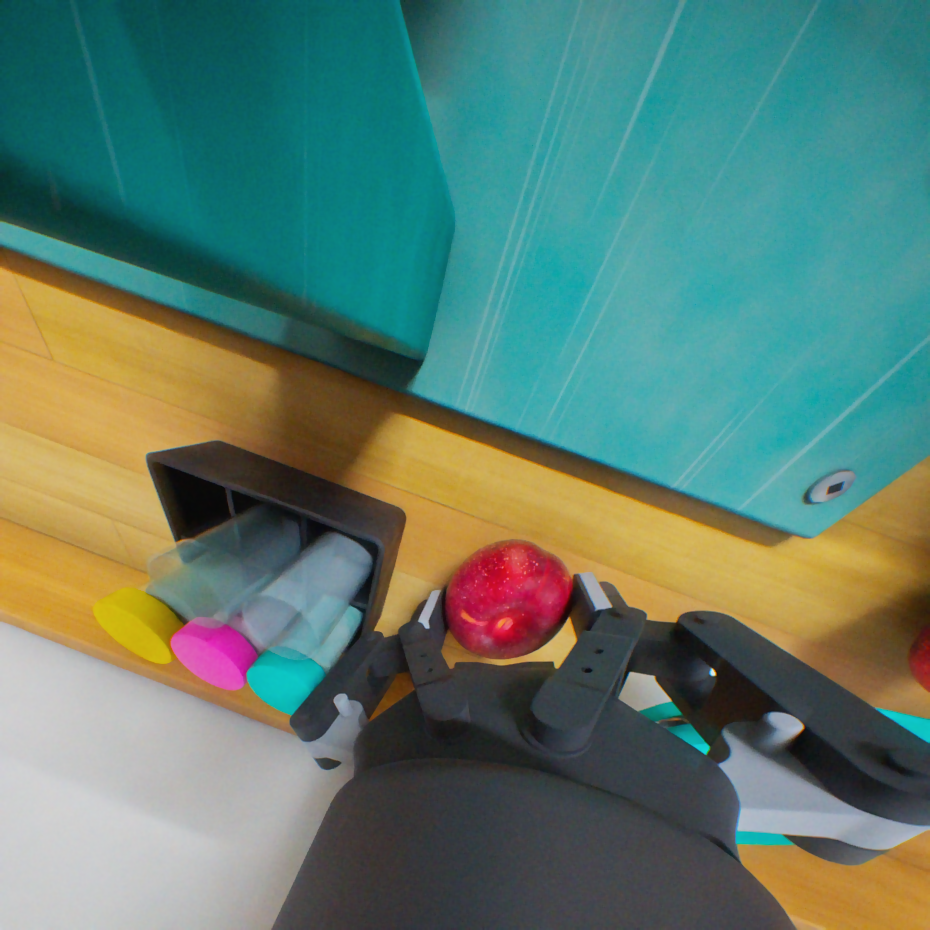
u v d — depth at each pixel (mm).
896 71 56
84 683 187
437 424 119
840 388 82
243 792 168
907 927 189
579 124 67
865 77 57
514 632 131
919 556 107
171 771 166
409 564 166
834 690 56
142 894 131
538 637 126
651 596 142
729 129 64
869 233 67
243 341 118
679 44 59
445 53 66
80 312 126
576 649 78
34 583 203
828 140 62
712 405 91
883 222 66
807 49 57
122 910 127
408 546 159
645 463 104
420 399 111
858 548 110
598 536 131
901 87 57
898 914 194
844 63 57
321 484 138
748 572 124
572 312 86
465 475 128
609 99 65
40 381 152
